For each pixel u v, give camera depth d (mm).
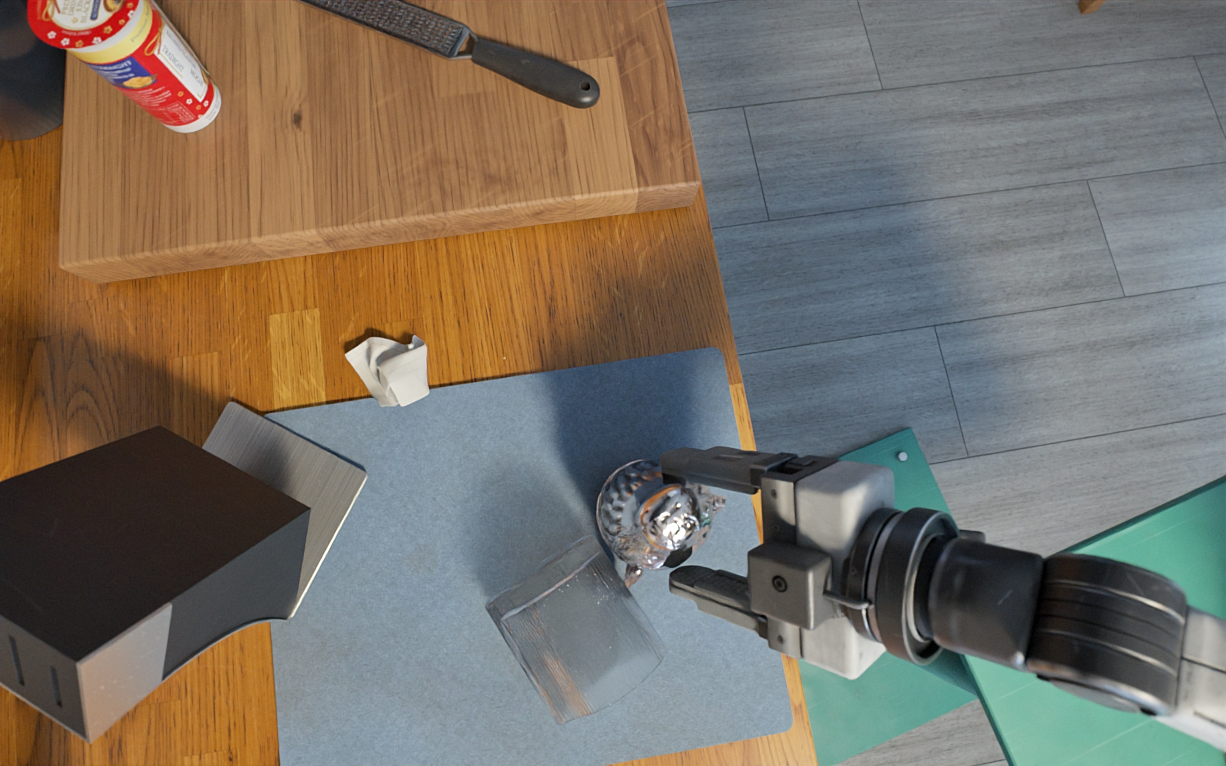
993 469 1405
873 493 307
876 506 310
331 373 495
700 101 1562
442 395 489
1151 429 1430
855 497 295
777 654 459
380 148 482
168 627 311
